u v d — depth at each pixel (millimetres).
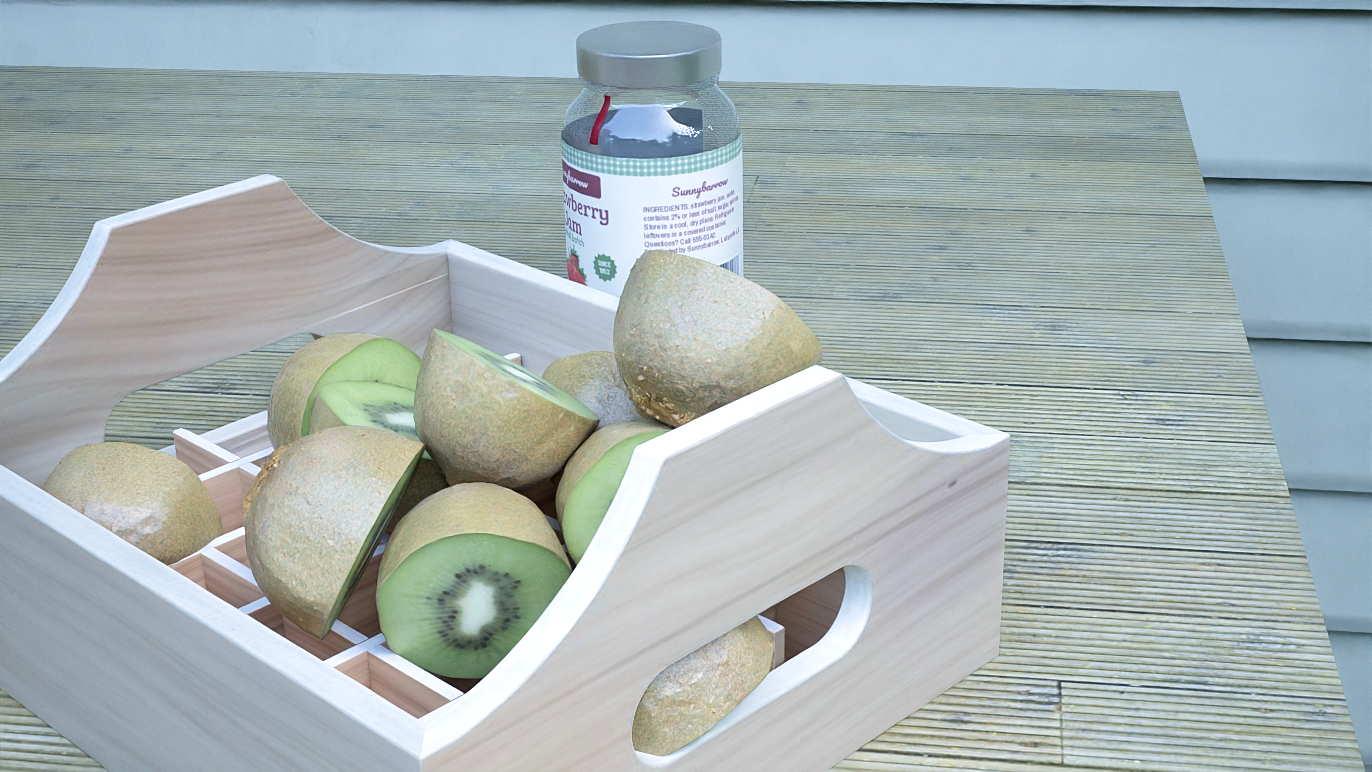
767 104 1161
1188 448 724
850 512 516
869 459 515
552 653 444
